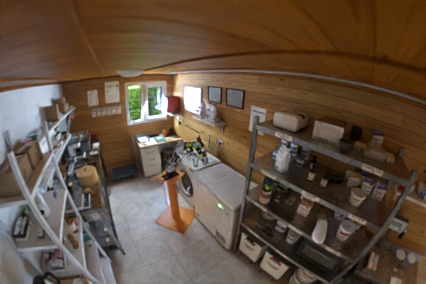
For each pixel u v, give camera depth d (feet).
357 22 0.433
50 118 4.134
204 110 8.057
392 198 2.440
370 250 2.267
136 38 1.073
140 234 5.939
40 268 1.028
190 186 7.408
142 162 9.862
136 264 4.425
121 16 0.596
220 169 7.073
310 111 4.311
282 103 5.024
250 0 0.515
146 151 9.808
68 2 0.247
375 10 0.286
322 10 0.458
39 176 1.593
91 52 1.088
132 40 1.116
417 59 0.397
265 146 5.877
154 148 10.136
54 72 1.936
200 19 0.774
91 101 8.047
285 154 3.623
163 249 5.444
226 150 7.719
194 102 9.263
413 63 0.476
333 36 0.706
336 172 3.717
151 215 7.221
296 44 1.114
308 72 2.823
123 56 1.895
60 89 6.083
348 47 0.799
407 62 0.523
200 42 1.380
